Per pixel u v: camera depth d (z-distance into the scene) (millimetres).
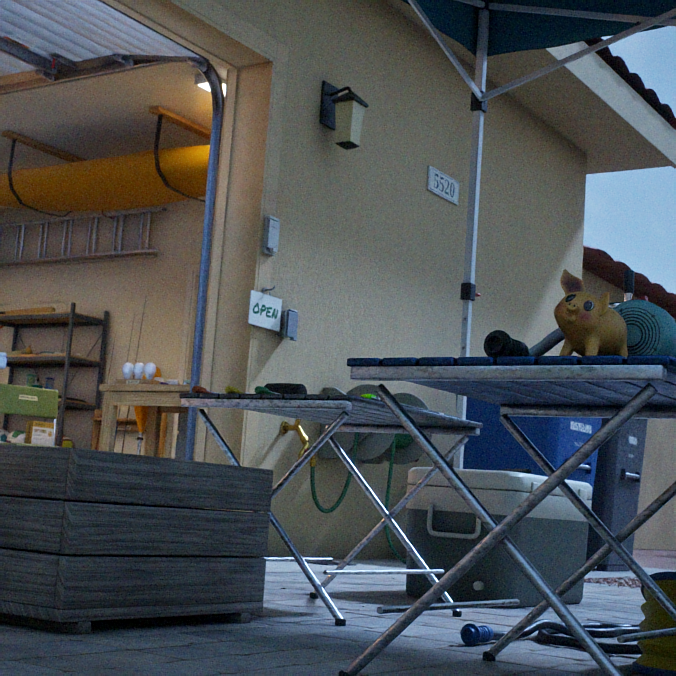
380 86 5882
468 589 3228
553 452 5712
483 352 6786
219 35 4879
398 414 1644
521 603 3223
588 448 1469
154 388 5544
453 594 3251
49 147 8878
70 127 8401
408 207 6095
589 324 1535
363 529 5684
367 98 5778
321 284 5419
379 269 5846
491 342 1575
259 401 2521
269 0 5120
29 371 10642
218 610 2221
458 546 3260
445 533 3265
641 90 7785
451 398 6453
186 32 4872
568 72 6654
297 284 5261
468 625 2186
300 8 5315
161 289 9921
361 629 2353
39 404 6881
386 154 5920
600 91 7010
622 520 6461
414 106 6164
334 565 4824
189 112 7885
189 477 2158
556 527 3411
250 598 2303
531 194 7377
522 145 7277
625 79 7593
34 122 8346
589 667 1979
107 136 8551
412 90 6149
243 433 4914
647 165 8312
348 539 5573
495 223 6944
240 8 4949
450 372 1565
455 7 4143
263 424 5036
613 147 7973
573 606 3436
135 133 8431
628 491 6524
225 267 5096
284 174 5192
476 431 2878
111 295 10229
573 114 7388
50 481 1952
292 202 5239
